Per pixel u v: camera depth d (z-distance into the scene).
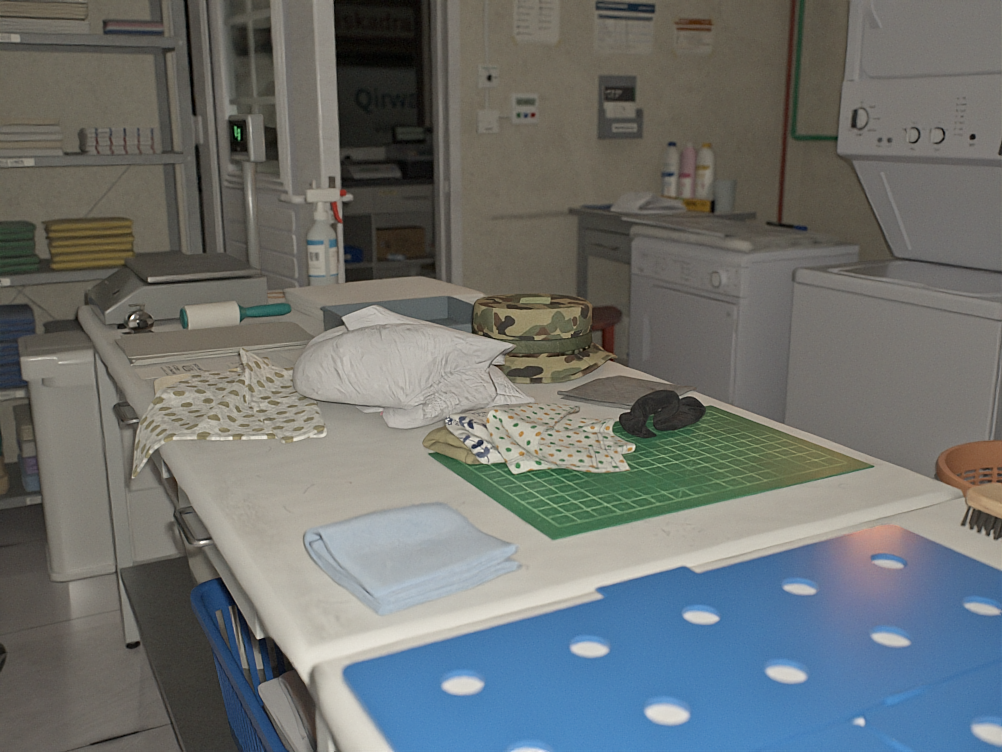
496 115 3.938
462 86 3.878
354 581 0.873
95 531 2.839
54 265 3.018
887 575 0.903
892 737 0.661
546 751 0.661
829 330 2.864
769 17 4.490
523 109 3.998
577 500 1.093
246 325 1.980
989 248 2.795
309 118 2.715
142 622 2.135
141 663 2.392
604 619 0.826
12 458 3.408
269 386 1.524
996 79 2.461
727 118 4.502
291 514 1.068
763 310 3.196
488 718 0.690
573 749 0.655
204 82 3.318
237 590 1.204
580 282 4.219
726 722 0.684
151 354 1.737
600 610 0.841
